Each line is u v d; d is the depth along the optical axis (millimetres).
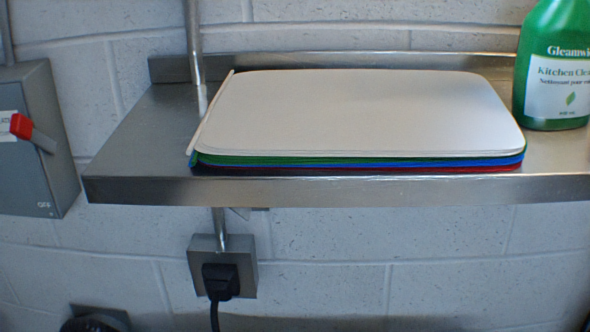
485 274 842
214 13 646
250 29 654
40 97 666
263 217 805
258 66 667
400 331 925
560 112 506
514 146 456
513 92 535
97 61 688
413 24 636
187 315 939
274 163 464
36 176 687
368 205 477
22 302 989
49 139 683
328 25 645
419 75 618
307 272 858
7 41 657
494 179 455
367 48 657
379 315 904
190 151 476
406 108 535
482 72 648
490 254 818
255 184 474
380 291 872
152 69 677
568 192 457
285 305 904
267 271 863
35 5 646
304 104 553
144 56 681
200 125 520
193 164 468
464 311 891
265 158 467
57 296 956
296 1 632
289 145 475
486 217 780
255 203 484
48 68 685
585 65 480
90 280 916
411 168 463
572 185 452
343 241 819
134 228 837
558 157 472
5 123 645
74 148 765
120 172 485
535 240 799
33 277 936
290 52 655
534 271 835
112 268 892
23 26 663
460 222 787
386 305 890
